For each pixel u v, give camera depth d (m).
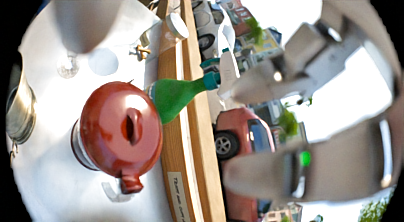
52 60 0.086
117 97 0.106
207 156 0.409
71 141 0.125
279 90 0.061
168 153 0.330
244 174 0.052
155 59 0.413
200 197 0.359
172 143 0.329
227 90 0.196
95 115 0.083
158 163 0.329
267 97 0.071
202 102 0.477
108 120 0.093
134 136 0.111
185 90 0.227
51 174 0.072
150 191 0.272
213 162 0.439
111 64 0.243
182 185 0.295
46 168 0.065
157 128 0.151
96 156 0.079
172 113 0.244
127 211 0.192
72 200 0.093
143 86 0.342
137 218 0.204
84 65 0.170
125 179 0.096
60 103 0.118
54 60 0.092
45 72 0.075
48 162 0.074
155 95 0.246
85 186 0.133
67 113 0.133
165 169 0.328
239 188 0.052
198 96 0.457
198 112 0.427
